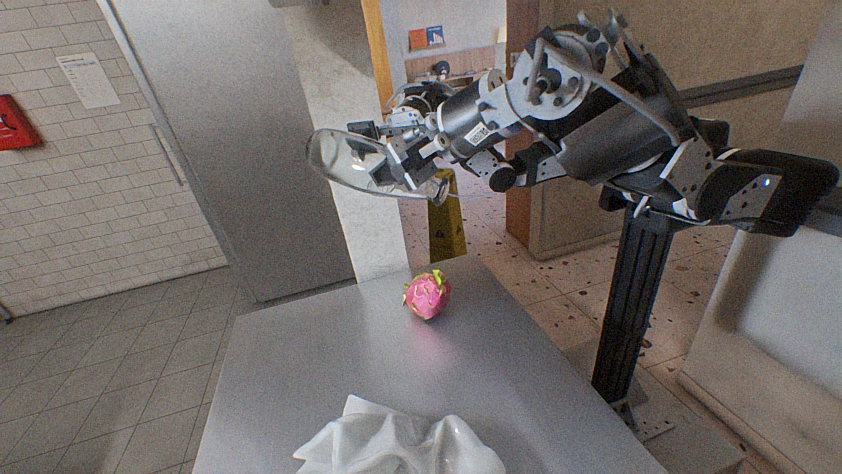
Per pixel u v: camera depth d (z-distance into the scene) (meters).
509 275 2.312
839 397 0.965
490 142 0.297
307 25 0.516
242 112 1.817
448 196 1.511
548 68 0.229
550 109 0.242
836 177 0.406
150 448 1.573
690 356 1.403
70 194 2.441
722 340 1.254
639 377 1.022
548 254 2.395
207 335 2.211
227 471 0.434
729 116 2.250
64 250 2.600
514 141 2.354
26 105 2.155
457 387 0.493
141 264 2.799
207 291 2.670
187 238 2.798
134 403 1.812
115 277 2.793
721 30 1.940
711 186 0.326
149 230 2.693
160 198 2.606
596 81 0.218
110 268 2.750
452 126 0.295
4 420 1.836
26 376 2.113
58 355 2.246
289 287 2.387
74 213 2.503
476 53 6.846
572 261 2.349
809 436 1.062
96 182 2.448
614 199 0.693
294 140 1.950
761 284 1.083
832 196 0.870
